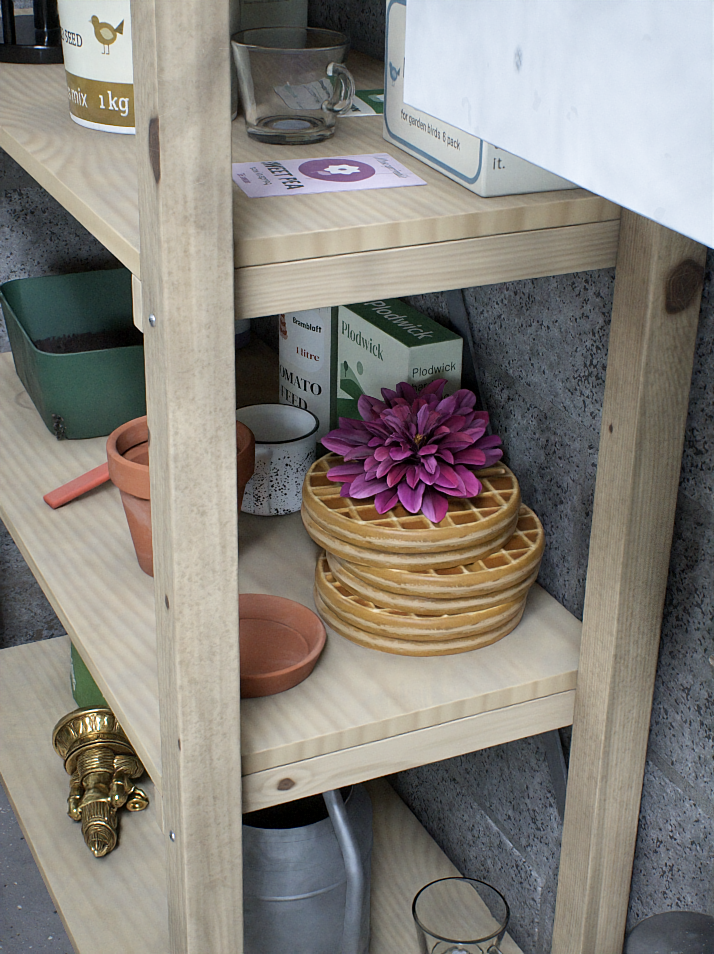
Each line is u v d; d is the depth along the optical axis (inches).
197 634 39.91
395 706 46.73
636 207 23.30
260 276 38.55
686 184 22.12
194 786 41.85
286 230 38.69
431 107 28.52
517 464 54.03
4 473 60.29
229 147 34.98
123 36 45.53
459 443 48.72
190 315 36.23
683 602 46.30
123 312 70.74
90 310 70.14
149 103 34.33
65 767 67.00
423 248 40.21
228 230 35.78
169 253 35.38
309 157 44.98
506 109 26.17
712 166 21.53
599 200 41.97
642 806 50.43
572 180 24.74
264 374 69.69
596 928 51.38
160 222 35.09
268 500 55.81
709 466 44.08
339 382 57.57
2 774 68.58
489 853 61.24
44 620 84.24
